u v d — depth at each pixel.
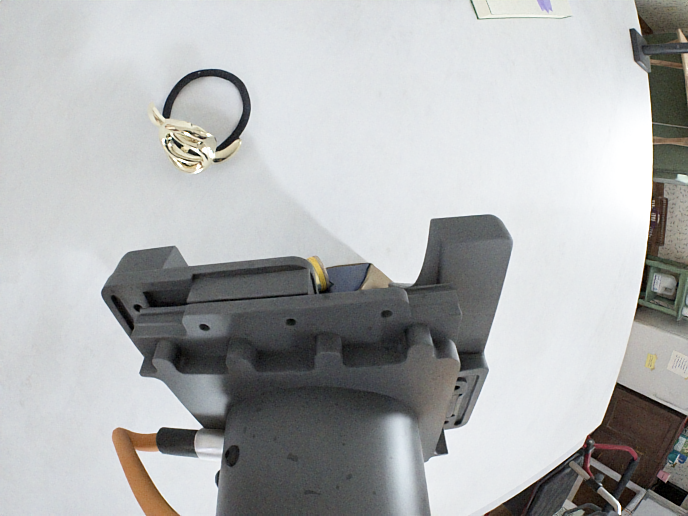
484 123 0.275
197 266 0.088
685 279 1.652
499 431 0.374
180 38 0.175
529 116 0.296
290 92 0.210
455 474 0.358
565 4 0.275
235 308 0.076
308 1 0.200
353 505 0.063
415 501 0.070
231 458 0.075
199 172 0.191
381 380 0.084
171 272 0.087
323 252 0.239
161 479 0.219
